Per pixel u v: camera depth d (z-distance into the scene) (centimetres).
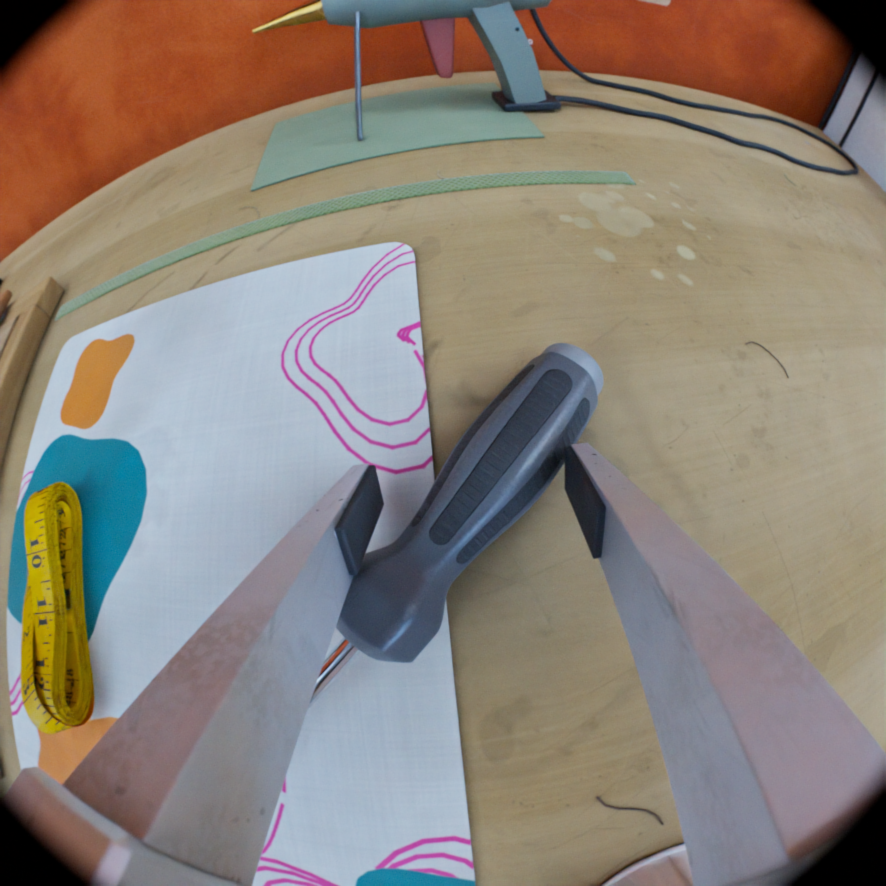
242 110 29.3
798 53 19.1
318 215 18.3
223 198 20.9
